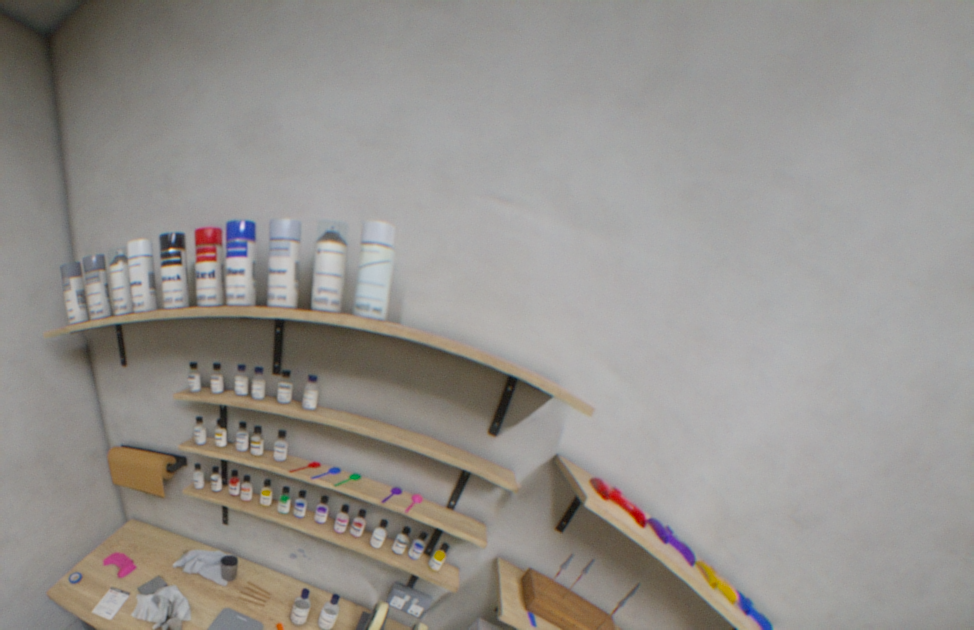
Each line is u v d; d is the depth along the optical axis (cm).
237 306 54.3
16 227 45.7
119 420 119.4
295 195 37.3
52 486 117.7
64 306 79.5
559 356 35.4
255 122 22.4
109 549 147.9
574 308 25.5
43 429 101.8
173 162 35.5
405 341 55.5
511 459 59.5
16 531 111.6
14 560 116.0
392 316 52.5
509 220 20.5
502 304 35.9
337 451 86.9
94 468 132.7
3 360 74.4
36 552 124.4
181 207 47.5
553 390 31.2
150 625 119.7
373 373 65.6
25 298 66.5
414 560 91.2
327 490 98.1
